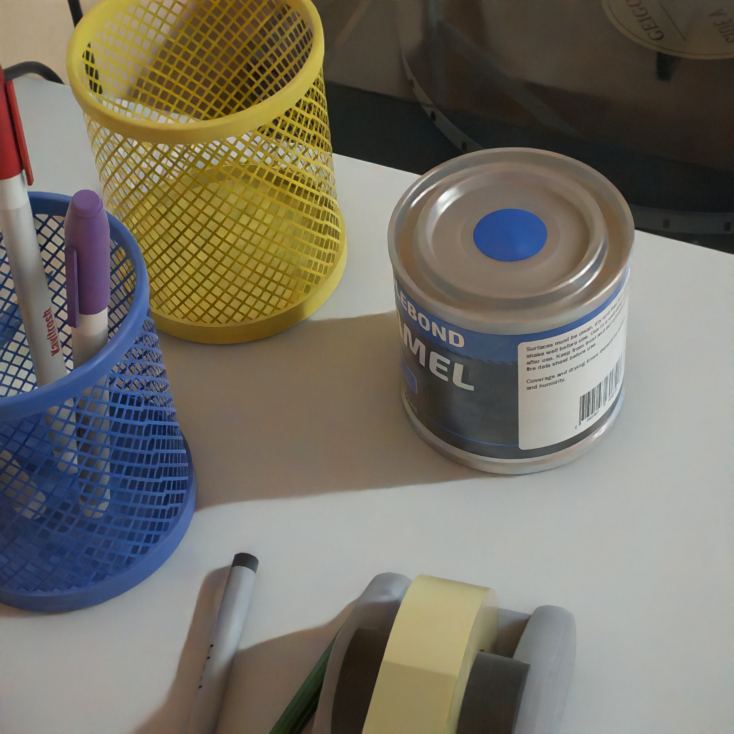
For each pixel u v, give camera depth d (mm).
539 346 496
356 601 514
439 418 535
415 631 421
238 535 533
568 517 528
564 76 794
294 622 510
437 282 502
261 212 623
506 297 492
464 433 532
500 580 514
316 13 544
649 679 489
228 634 500
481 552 522
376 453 550
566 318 489
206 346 586
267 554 527
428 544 525
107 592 516
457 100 789
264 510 538
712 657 492
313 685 487
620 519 526
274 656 503
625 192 740
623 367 543
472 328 493
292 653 503
